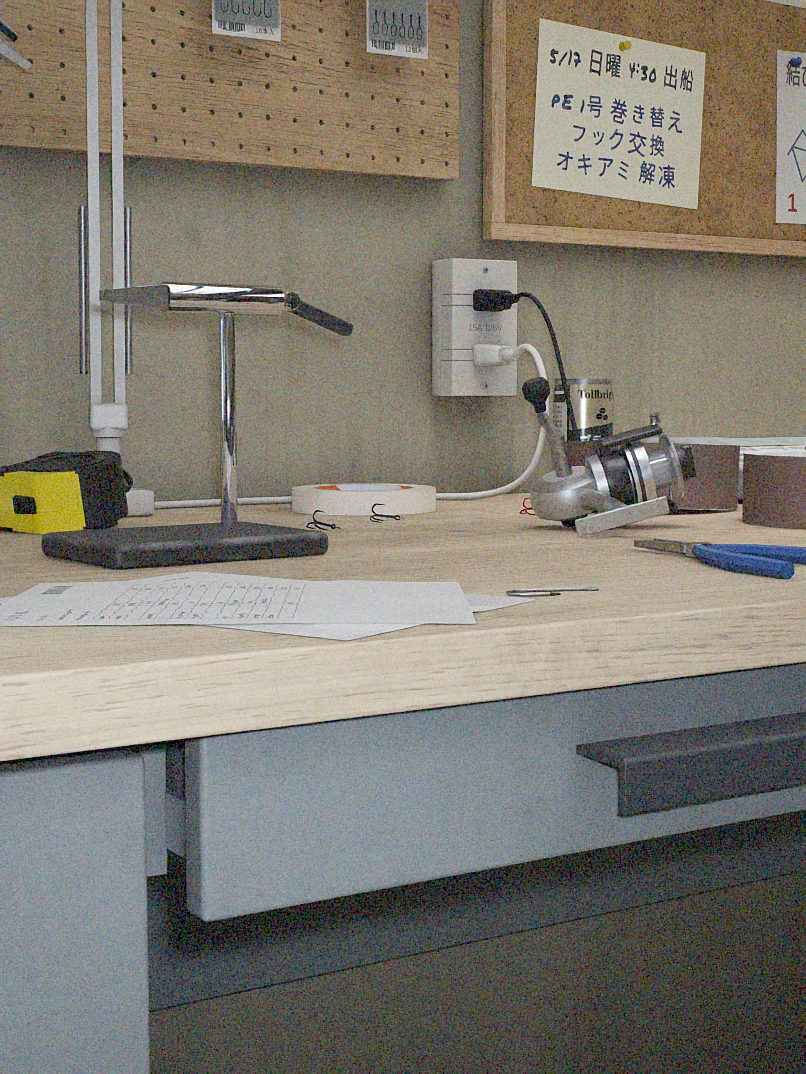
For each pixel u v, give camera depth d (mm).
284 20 1352
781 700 790
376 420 1454
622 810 701
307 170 1393
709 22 1602
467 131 1482
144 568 901
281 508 1345
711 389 1657
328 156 1382
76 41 1261
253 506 1368
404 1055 1522
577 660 697
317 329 1417
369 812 672
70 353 1302
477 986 1560
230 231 1367
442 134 1440
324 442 1429
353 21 1385
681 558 948
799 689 796
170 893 1326
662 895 1604
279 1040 1450
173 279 1343
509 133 1489
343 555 968
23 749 572
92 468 1107
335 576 861
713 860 1637
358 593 769
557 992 1612
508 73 1483
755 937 1748
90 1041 615
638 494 1129
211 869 636
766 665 756
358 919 1422
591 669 702
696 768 719
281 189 1388
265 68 1346
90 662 593
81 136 1269
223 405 976
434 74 1431
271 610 721
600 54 1534
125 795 615
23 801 594
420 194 1461
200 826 635
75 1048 612
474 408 1508
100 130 1276
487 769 702
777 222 1667
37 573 878
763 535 1093
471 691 670
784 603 759
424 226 1465
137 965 623
